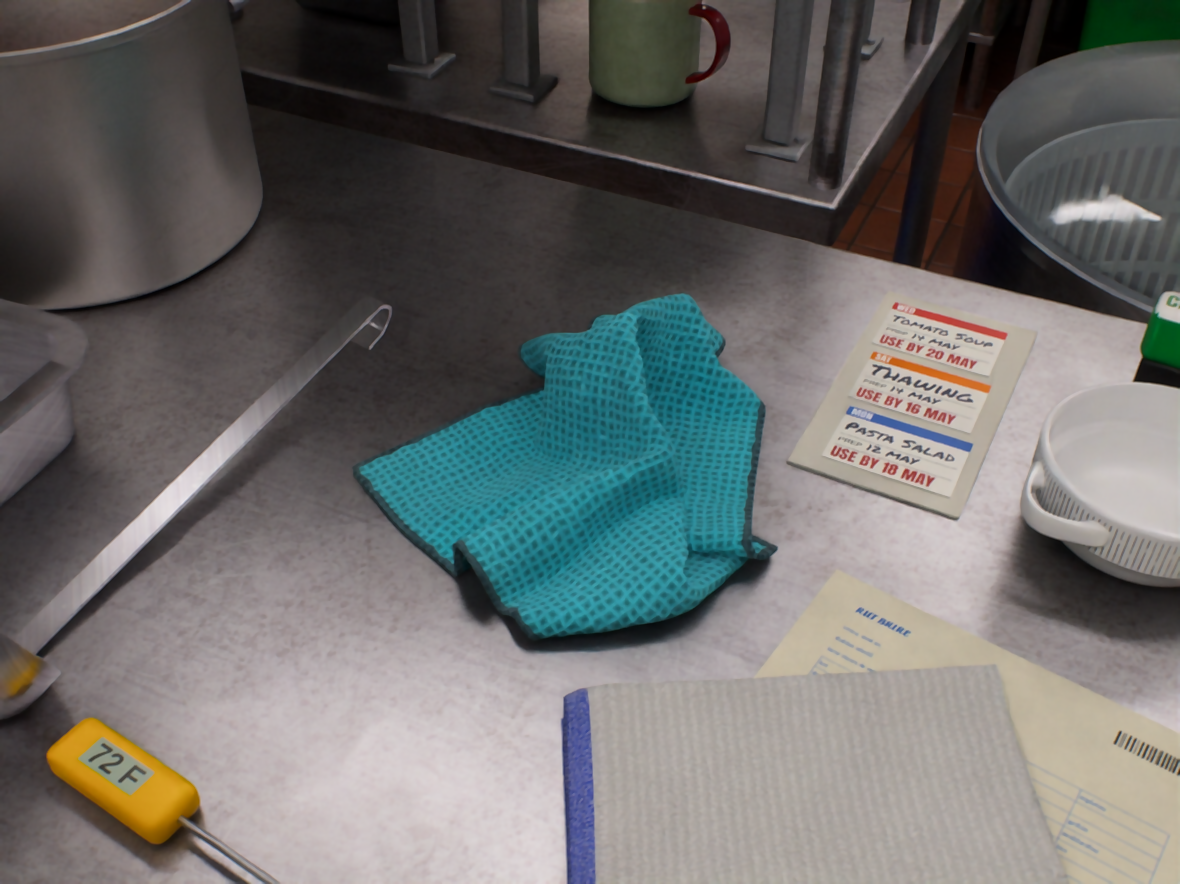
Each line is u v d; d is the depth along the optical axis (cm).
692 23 100.1
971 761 54.6
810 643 62.3
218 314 82.7
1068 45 322.7
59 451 71.8
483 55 111.8
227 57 82.5
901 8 119.5
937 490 70.0
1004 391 76.6
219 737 58.1
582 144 99.9
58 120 74.0
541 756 57.4
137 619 63.4
